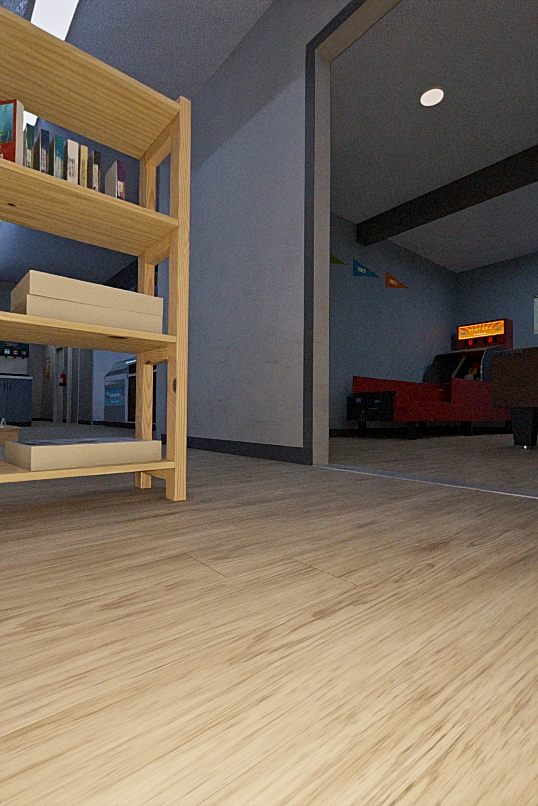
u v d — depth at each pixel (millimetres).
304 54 2200
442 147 3720
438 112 3291
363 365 5285
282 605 559
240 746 321
